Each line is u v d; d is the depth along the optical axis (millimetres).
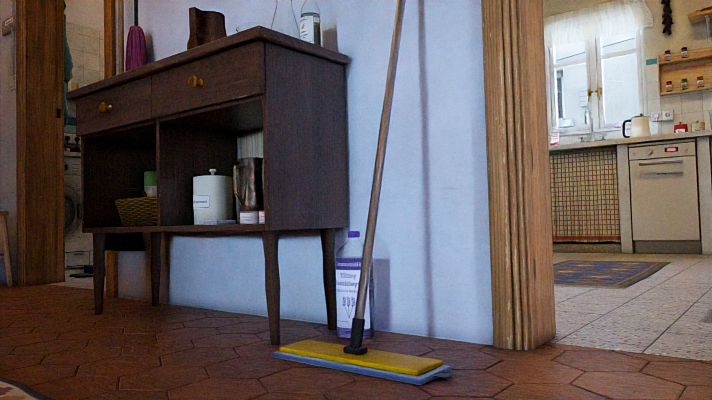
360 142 1668
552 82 5395
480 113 1427
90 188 2060
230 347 1446
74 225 4171
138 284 2412
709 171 4019
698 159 4062
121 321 1882
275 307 1460
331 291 1640
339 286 1532
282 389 1074
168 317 1938
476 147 1433
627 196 4354
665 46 4721
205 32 1744
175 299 2241
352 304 1507
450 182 1478
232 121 1764
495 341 1370
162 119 1730
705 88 4475
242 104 1513
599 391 1011
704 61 4536
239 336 1582
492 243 1378
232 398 1026
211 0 2124
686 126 4513
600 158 4508
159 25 2340
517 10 1370
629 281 2571
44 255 3195
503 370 1166
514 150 1358
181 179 1798
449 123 1482
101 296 2041
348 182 1694
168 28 2299
